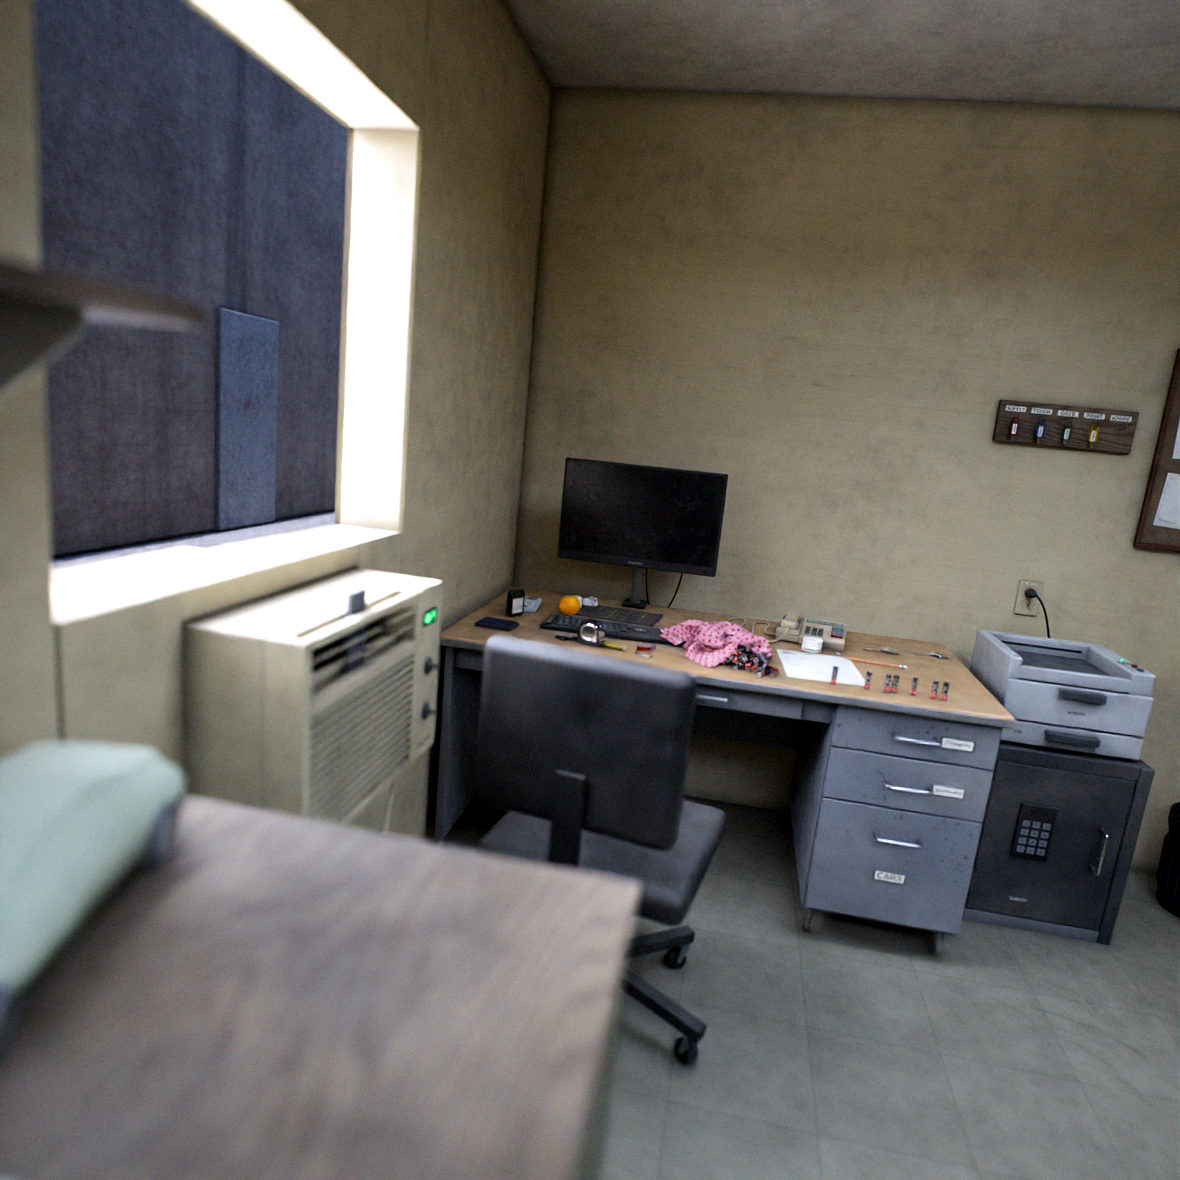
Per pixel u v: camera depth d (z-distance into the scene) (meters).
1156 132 2.377
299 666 1.171
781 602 2.840
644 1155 1.499
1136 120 2.381
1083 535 2.619
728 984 2.000
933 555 2.717
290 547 1.591
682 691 1.397
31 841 0.589
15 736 0.922
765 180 2.599
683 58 2.364
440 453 2.114
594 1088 0.621
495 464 2.597
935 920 2.111
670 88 2.581
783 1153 1.531
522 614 2.526
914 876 2.099
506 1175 0.474
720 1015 1.889
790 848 2.711
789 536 2.793
